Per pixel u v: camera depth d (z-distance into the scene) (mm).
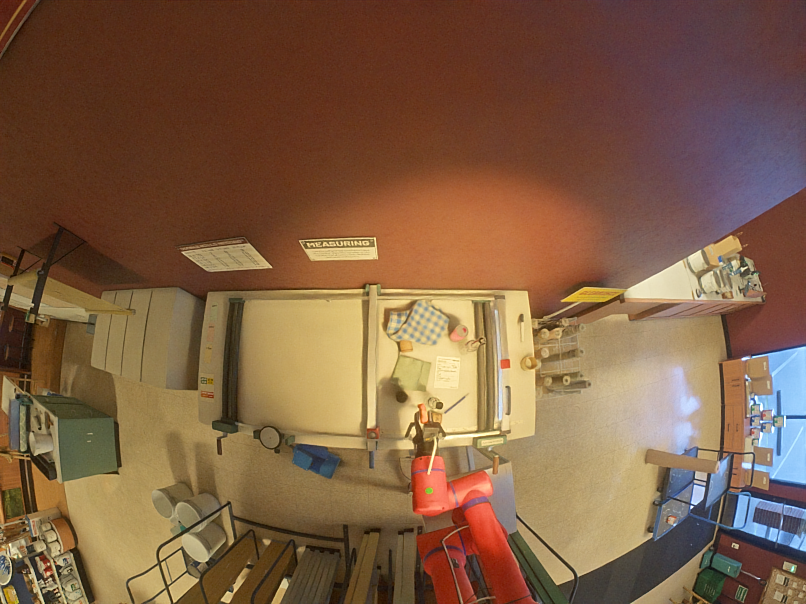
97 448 1342
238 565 1132
